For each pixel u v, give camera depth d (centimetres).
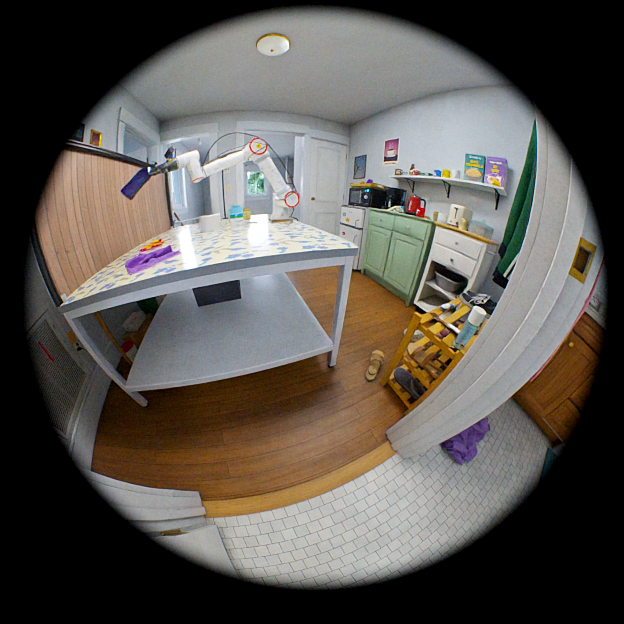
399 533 20.3
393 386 81.2
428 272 137.1
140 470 27.4
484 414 23.6
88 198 27.7
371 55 47.5
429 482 37.8
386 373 83.5
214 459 47.6
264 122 169.5
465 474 34.4
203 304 109.5
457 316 65.4
